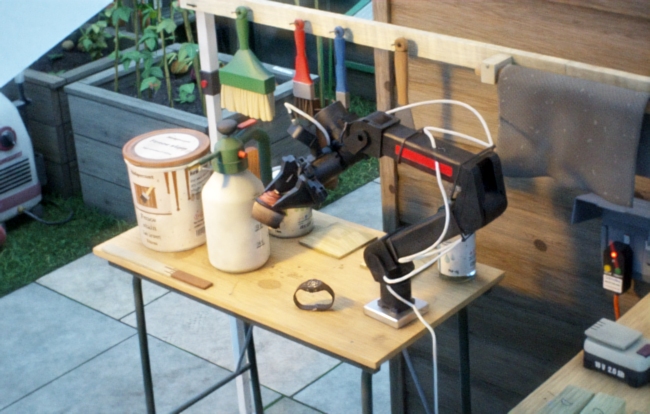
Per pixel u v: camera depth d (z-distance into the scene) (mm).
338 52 2633
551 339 2914
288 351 3774
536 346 2952
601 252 2662
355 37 2628
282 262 2707
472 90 2804
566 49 2602
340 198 4707
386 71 2934
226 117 4187
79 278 4262
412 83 2918
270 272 2670
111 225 4613
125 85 4728
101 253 2804
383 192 3082
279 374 3664
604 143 2250
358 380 3613
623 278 2608
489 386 3106
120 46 5099
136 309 2868
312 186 2330
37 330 3966
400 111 2587
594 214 2593
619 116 2198
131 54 4343
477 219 2215
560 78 2276
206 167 2734
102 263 4351
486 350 3063
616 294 2658
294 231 2799
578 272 2792
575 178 2323
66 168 4780
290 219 2786
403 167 3025
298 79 2738
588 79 2291
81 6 201
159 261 2744
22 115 4817
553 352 2924
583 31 2558
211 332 3898
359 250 2736
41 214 4706
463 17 2747
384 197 3086
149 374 2937
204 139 2778
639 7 2452
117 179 4550
